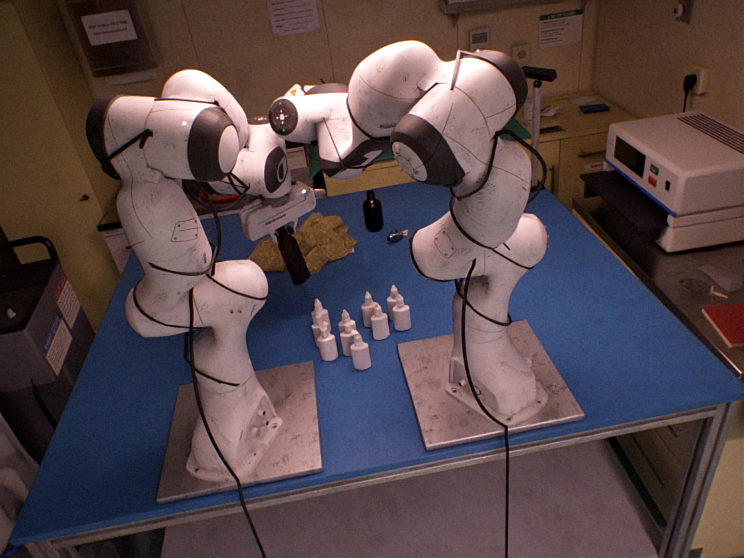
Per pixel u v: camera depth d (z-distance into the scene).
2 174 2.444
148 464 1.199
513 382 1.141
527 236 1.030
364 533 1.740
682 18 2.082
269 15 2.574
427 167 0.765
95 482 1.177
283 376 1.351
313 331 1.416
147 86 2.686
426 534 1.711
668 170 1.639
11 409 2.041
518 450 1.170
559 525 1.681
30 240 2.170
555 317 1.425
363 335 1.464
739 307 1.472
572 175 2.584
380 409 1.244
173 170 0.807
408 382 1.280
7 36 2.162
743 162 1.588
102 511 1.115
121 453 1.234
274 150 1.209
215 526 1.828
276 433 1.198
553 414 1.151
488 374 1.148
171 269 0.886
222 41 2.613
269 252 1.860
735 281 1.535
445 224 1.000
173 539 1.808
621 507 1.703
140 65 2.509
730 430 1.426
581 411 1.148
